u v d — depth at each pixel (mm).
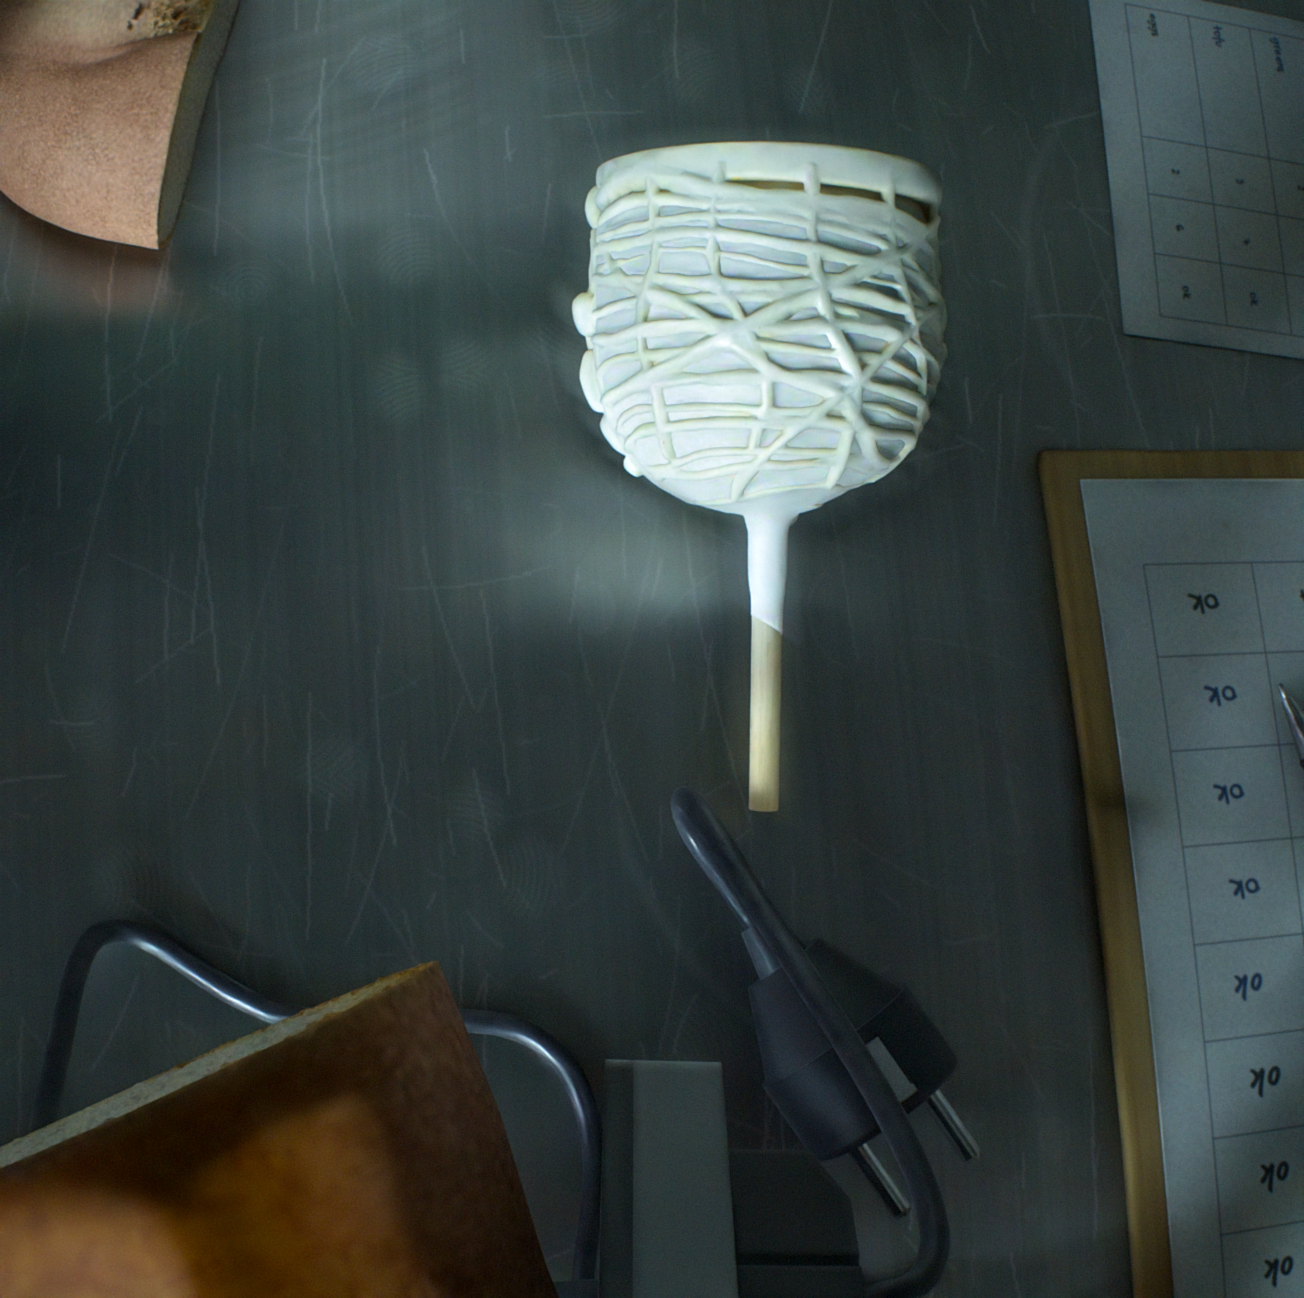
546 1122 423
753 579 422
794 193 379
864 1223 429
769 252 380
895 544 455
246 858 423
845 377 386
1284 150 489
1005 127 478
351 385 444
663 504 449
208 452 437
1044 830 449
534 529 444
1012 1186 435
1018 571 458
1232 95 490
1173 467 464
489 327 450
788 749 443
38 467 431
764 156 378
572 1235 420
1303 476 469
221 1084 99
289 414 441
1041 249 474
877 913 440
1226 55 492
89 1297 97
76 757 422
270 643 432
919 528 456
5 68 409
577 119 462
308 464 439
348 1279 100
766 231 380
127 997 415
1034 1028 441
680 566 447
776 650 424
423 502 441
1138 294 475
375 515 439
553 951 429
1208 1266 432
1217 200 483
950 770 448
